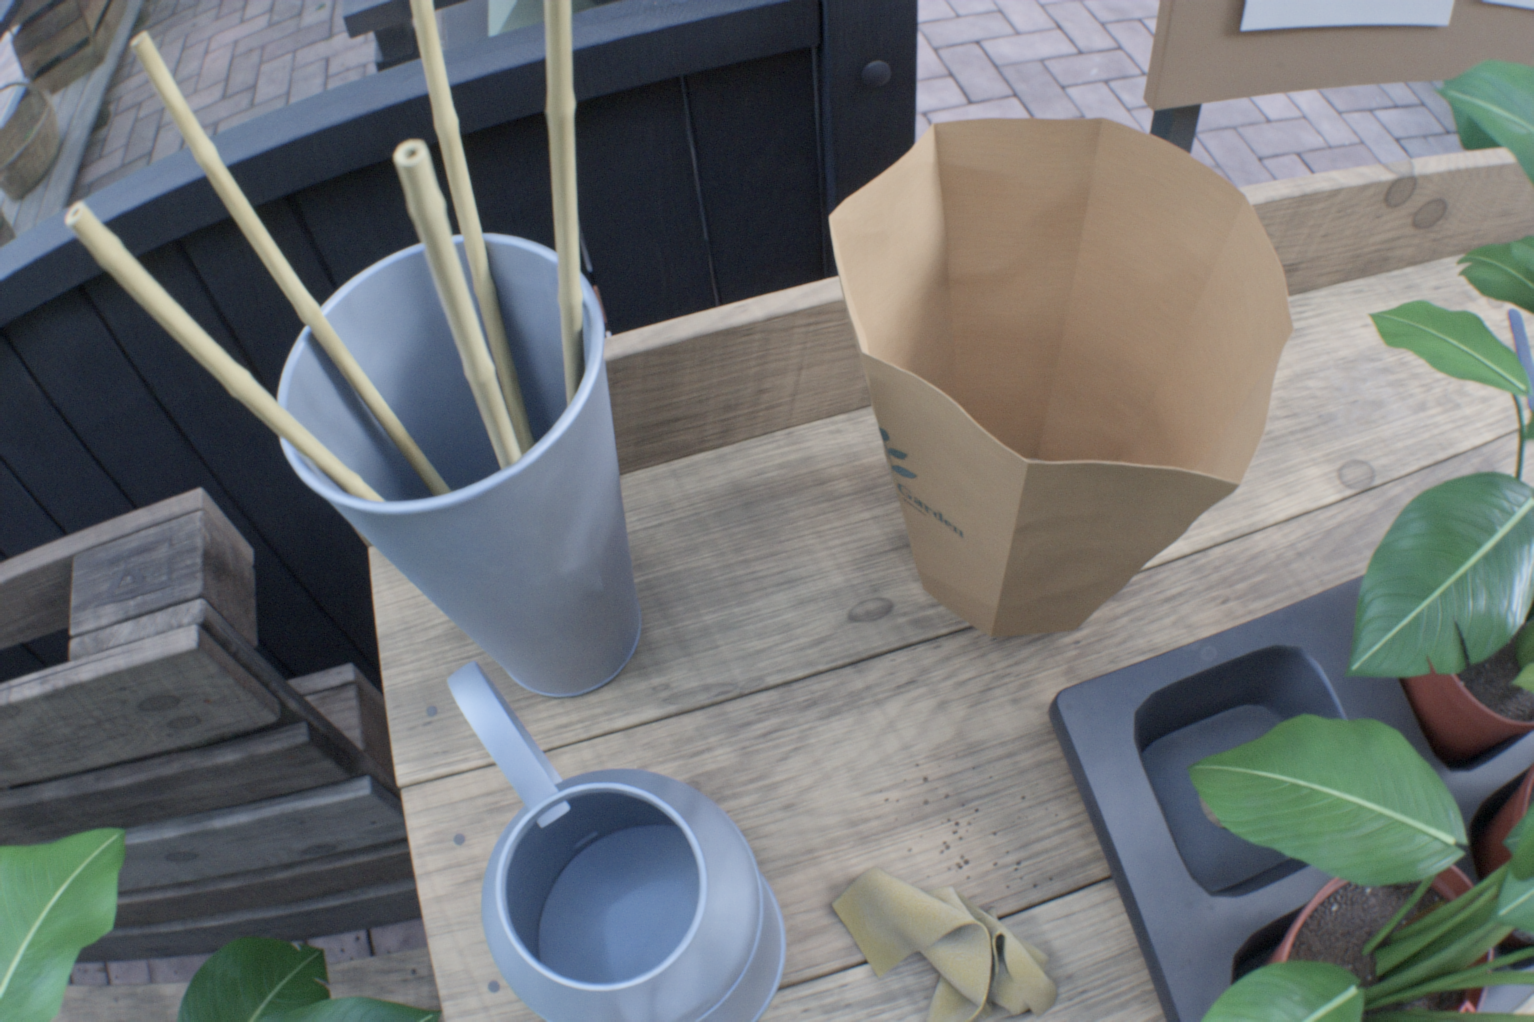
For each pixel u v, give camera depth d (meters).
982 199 0.592
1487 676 0.532
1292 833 0.377
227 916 1.221
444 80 0.438
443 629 0.700
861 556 0.712
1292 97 2.168
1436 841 0.367
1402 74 0.651
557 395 0.583
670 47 0.726
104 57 2.522
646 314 0.963
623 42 0.711
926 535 0.604
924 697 0.658
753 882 0.480
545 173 0.803
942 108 2.158
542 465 0.448
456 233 0.822
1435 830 0.371
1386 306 0.803
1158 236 0.577
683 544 0.724
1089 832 0.606
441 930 0.594
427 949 1.205
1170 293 0.592
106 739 0.766
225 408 0.885
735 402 0.726
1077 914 0.581
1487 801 0.533
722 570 0.712
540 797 0.475
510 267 0.516
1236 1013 0.329
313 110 0.696
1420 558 0.403
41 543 0.927
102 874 0.599
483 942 0.590
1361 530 0.697
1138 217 0.577
